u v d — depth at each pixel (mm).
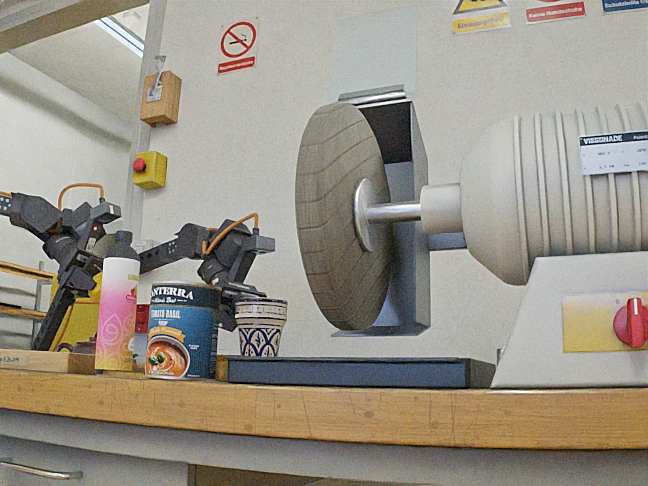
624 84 1264
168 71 1704
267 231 1539
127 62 4414
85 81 4701
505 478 523
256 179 1585
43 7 2129
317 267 577
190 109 1725
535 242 539
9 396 736
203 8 1795
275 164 1572
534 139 544
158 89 1700
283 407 587
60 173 4695
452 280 1331
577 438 478
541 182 522
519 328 521
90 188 5012
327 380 589
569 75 1318
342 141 626
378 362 573
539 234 534
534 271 528
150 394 650
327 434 564
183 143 1708
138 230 1701
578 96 1301
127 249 871
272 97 1621
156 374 696
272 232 1533
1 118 4154
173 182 1692
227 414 609
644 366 474
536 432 493
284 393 590
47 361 852
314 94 1571
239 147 1628
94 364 895
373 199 692
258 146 1604
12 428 766
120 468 720
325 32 1600
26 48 4165
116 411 664
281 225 1527
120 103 5108
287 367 608
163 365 695
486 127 1372
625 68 1270
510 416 504
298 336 1446
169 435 667
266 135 1602
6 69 4199
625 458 487
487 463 532
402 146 819
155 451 670
